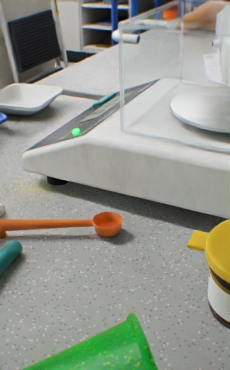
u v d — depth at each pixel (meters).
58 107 0.653
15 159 0.522
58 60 2.560
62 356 0.207
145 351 0.188
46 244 0.390
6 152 0.537
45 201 0.446
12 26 2.189
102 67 0.812
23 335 0.306
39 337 0.304
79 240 0.393
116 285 0.346
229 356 0.286
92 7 3.987
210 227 0.405
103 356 0.195
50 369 0.200
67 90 0.718
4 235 0.398
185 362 0.284
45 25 2.390
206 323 0.311
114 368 0.189
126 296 0.336
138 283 0.347
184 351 0.291
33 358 0.289
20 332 0.308
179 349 0.293
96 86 0.726
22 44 2.260
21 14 2.297
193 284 0.344
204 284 0.344
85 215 0.425
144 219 0.417
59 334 0.306
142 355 0.188
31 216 0.425
